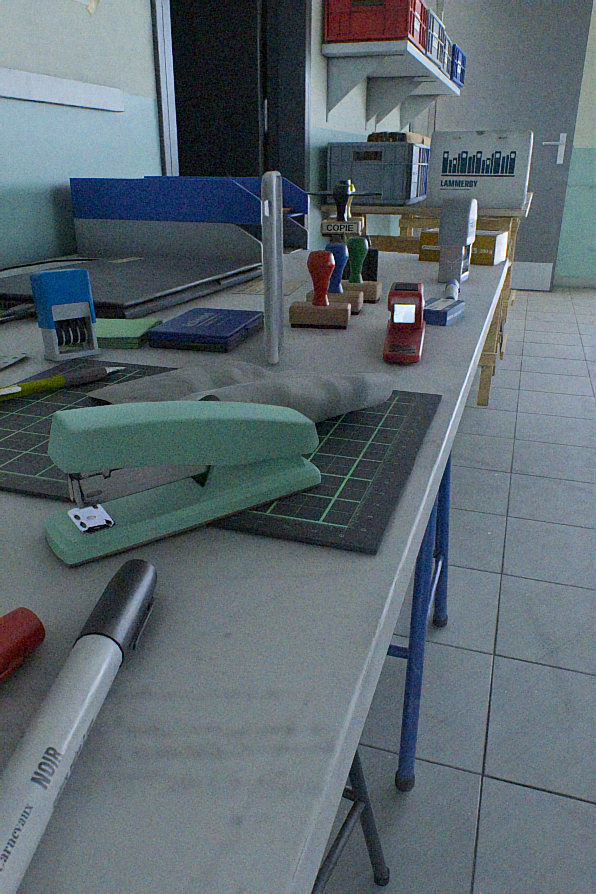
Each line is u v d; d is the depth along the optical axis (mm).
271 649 232
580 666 1320
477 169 2419
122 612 226
